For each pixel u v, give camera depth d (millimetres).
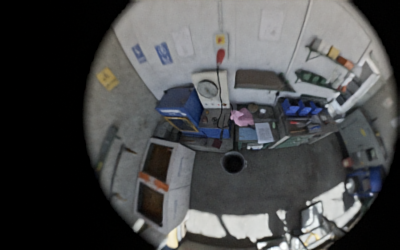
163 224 320
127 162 500
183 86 1033
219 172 1342
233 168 1364
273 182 1244
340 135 1605
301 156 1516
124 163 450
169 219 409
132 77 614
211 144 1276
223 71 734
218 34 513
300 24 424
